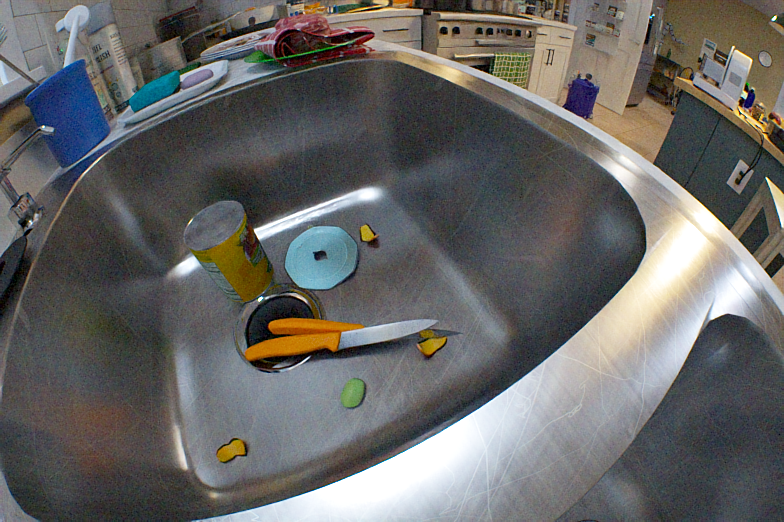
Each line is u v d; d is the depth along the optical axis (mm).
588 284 161
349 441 222
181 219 339
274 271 359
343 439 224
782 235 241
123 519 63
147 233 305
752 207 446
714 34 1984
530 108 199
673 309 79
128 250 268
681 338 71
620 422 58
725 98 527
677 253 98
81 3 251
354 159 422
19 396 57
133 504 90
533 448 59
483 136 233
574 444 57
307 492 54
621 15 1872
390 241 385
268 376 267
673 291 85
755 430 53
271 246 387
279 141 348
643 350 71
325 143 383
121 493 92
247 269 298
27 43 128
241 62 435
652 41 2108
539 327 230
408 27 1373
